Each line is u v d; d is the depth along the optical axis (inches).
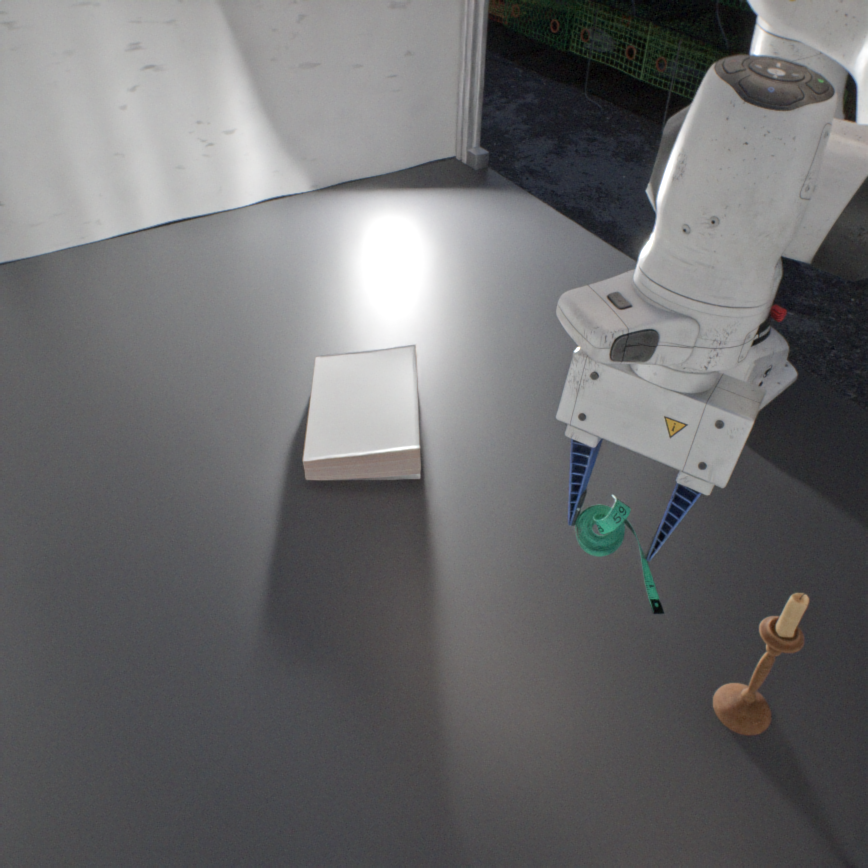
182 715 32.19
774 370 49.08
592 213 146.42
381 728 32.06
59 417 45.46
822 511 41.76
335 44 62.05
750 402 21.66
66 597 36.28
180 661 34.03
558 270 59.37
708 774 31.01
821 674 34.47
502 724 32.34
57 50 52.07
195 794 29.84
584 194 152.28
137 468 42.60
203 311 53.92
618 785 30.59
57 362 49.27
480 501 41.57
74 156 56.37
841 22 23.85
